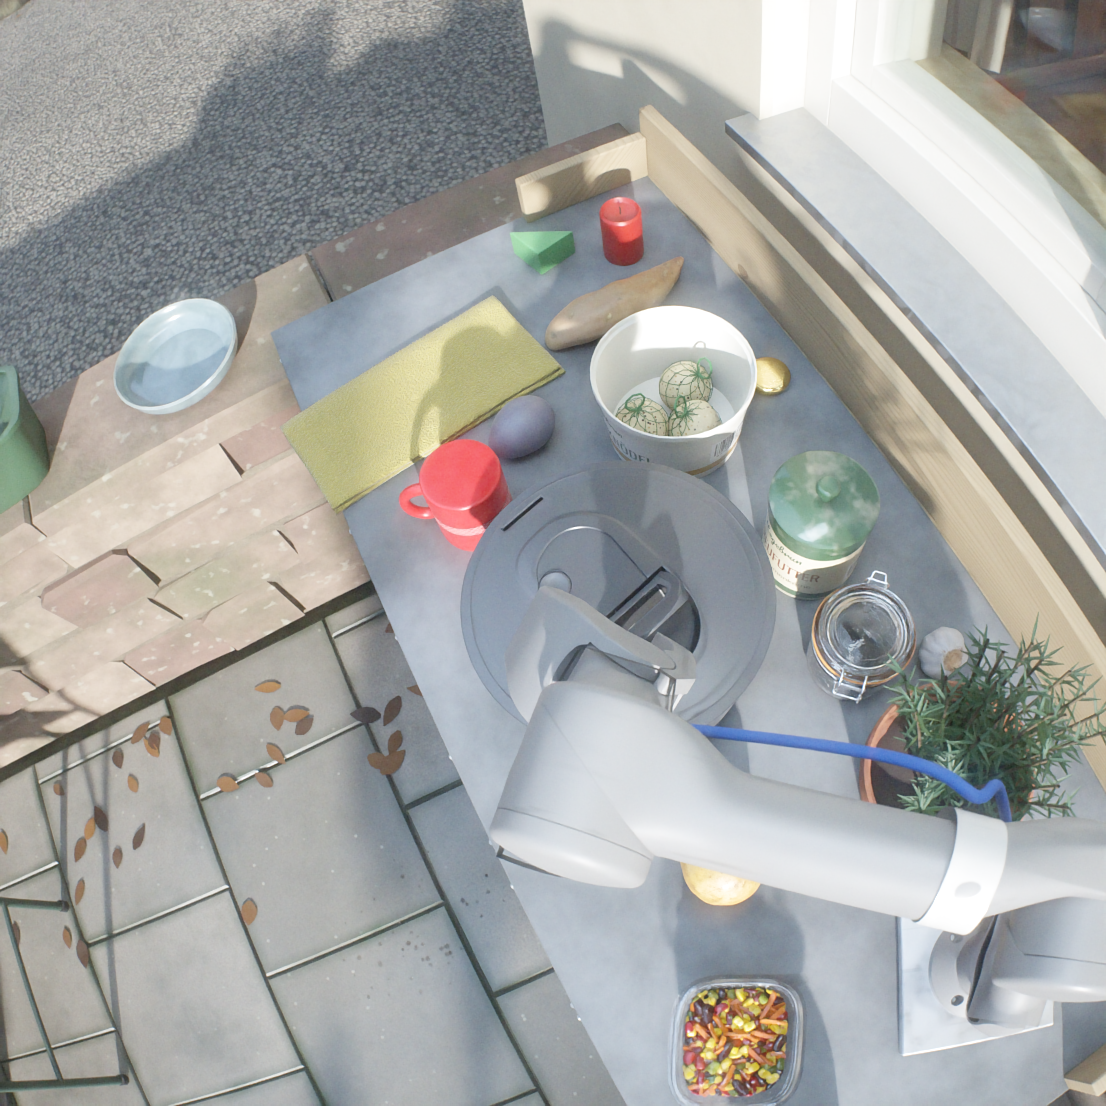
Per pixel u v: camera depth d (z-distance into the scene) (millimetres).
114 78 3119
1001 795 332
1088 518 748
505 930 1567
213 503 1452
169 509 1395
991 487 776
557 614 584
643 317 918
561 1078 1433
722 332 905
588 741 332
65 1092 1471
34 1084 1232
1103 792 739
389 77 2732
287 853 1676
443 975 1542
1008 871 278
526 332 1042
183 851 1699
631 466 807
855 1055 677
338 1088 1460
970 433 945
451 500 860
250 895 1646
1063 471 772
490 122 2539
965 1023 659
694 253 1079
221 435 1280
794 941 733
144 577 1508
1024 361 829
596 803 324
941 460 817
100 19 3508
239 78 2896
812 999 707
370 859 1654
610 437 949
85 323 2418
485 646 750
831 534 759
